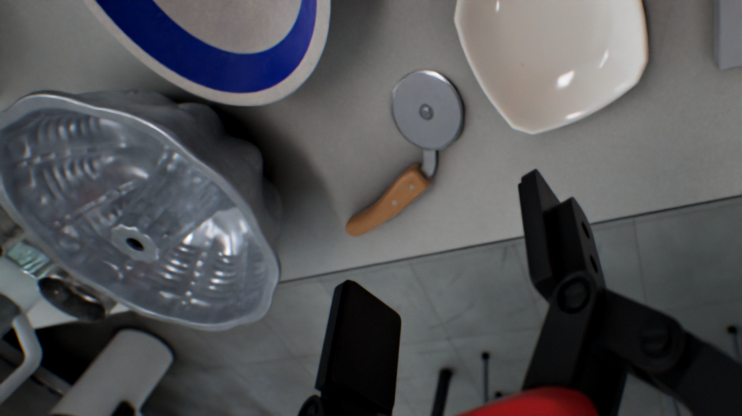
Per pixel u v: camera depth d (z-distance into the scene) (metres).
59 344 2.291
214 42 0.361
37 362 0.580
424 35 0.384
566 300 0.114
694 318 1.658
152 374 2.092
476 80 0.403
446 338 1.897
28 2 0.408
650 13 0.354
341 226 0.526
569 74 0.381
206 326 0.497
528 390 0.102
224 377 2.306
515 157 0.445
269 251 0.413
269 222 0.432
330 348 0.155
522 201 0.139
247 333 2.048
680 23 0.355
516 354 1.907
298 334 2.005
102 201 0.475
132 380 2.006
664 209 0.462
